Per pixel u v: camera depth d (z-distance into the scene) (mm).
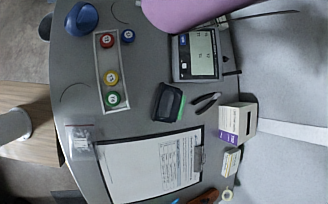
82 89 228
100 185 240
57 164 283
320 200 121
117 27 250
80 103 227
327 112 145
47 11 648
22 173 569
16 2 465
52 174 721
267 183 304
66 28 183
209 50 270
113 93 237
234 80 405
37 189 622
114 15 244
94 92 239
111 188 248
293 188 206
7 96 203
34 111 254
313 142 175
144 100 284
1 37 453
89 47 228
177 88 307
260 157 349
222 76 272
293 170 221
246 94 402
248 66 374
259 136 358
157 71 293
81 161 225
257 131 366
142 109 282
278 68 269
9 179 484
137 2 250
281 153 270
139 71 277
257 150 364
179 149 320
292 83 234
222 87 379
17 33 536
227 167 378
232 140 320
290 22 195
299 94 218
